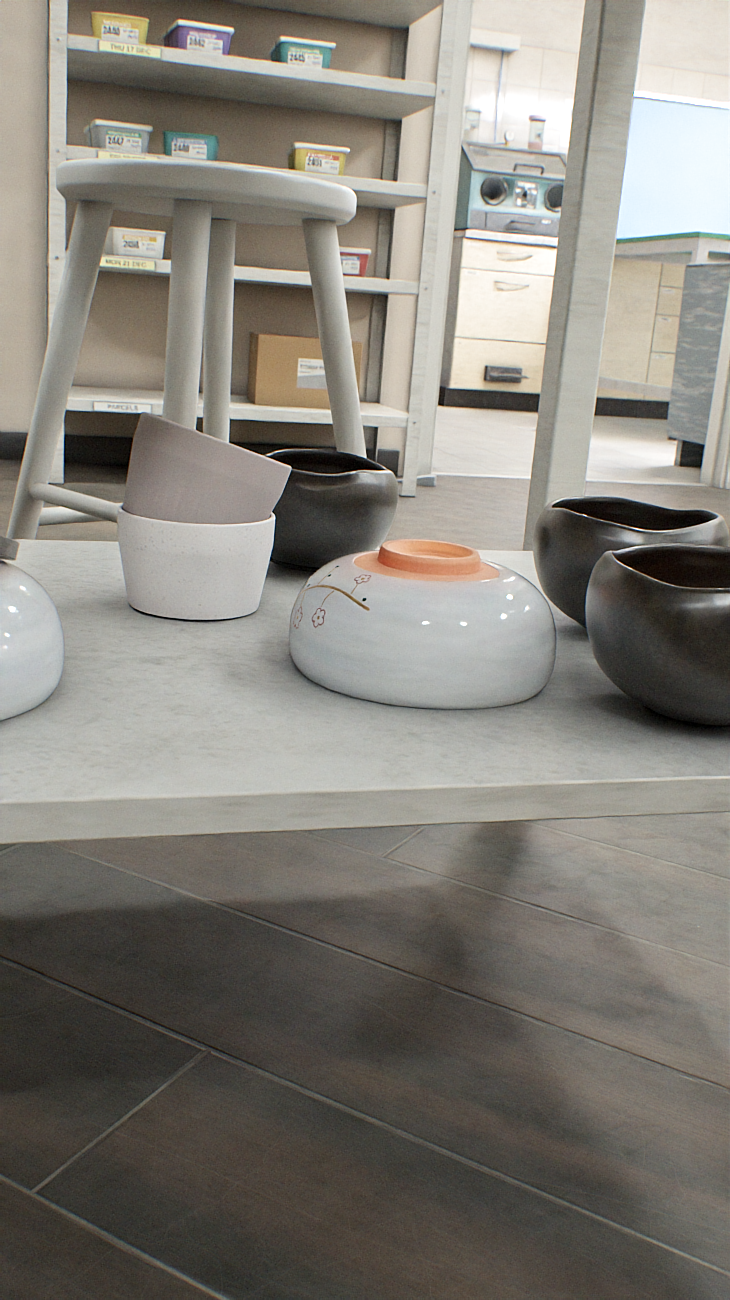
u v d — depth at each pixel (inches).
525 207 240.28
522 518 111.54
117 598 29.63
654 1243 23.62
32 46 113.53
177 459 26.92
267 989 31.34
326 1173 24.82
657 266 248.30
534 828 42.73
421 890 37.43
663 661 21.73
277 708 22.45
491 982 32.51
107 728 20.72
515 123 259.46
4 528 88.11
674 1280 22.73
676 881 39.44
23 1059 27.71
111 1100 26.54
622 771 20.61
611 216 40.60
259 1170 24.75
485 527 105.01
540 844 41.45
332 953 33.34
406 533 99.06
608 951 34.63
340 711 22.56
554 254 241.76
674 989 32.89
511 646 23.14
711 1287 22.63
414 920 35.53
